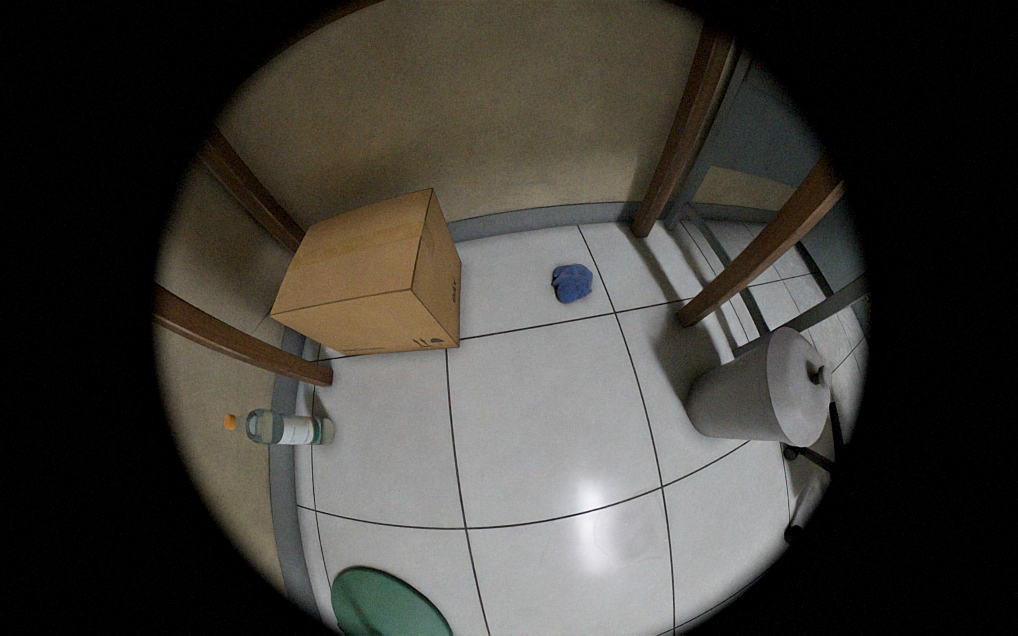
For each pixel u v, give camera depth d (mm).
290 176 397
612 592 298
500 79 344
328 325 428
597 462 463
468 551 382
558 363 579
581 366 571
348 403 559
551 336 613
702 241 738
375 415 543
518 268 719
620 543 362
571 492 437
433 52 267
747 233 760
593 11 204
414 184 551
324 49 185
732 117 328
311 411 548
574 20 226
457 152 494
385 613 253
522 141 492
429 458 491
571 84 361
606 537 375
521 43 274
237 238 386
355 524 402
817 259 571
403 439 513
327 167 423
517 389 558
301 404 558
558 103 404
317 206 511
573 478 452
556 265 715
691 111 325
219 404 289
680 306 621
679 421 479
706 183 616
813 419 171
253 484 304
